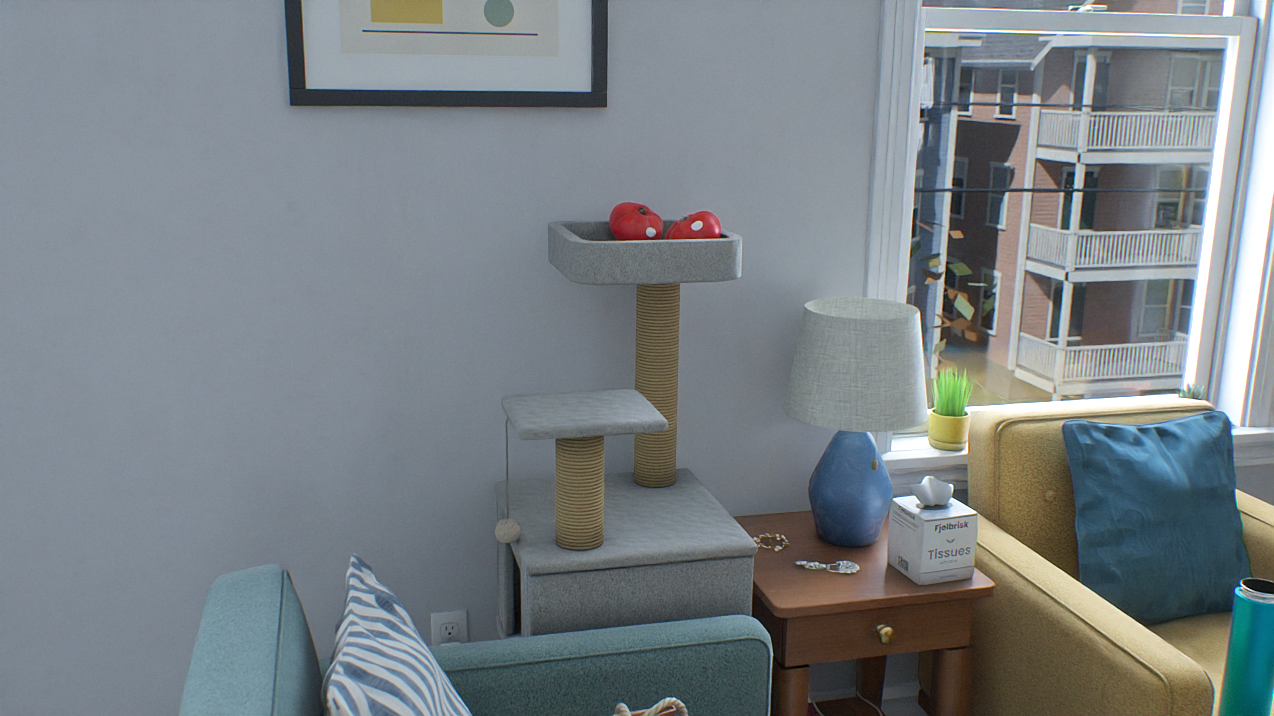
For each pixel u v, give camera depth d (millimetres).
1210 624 2287
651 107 2188
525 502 2123
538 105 2112
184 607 2194
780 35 2216
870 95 2289
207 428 2127
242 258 2072
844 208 2331
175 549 2164
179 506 2148
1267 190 2586
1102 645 1890
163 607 2184
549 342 2247
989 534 2269
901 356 2112
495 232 2172
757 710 1894
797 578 2107
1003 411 2395
